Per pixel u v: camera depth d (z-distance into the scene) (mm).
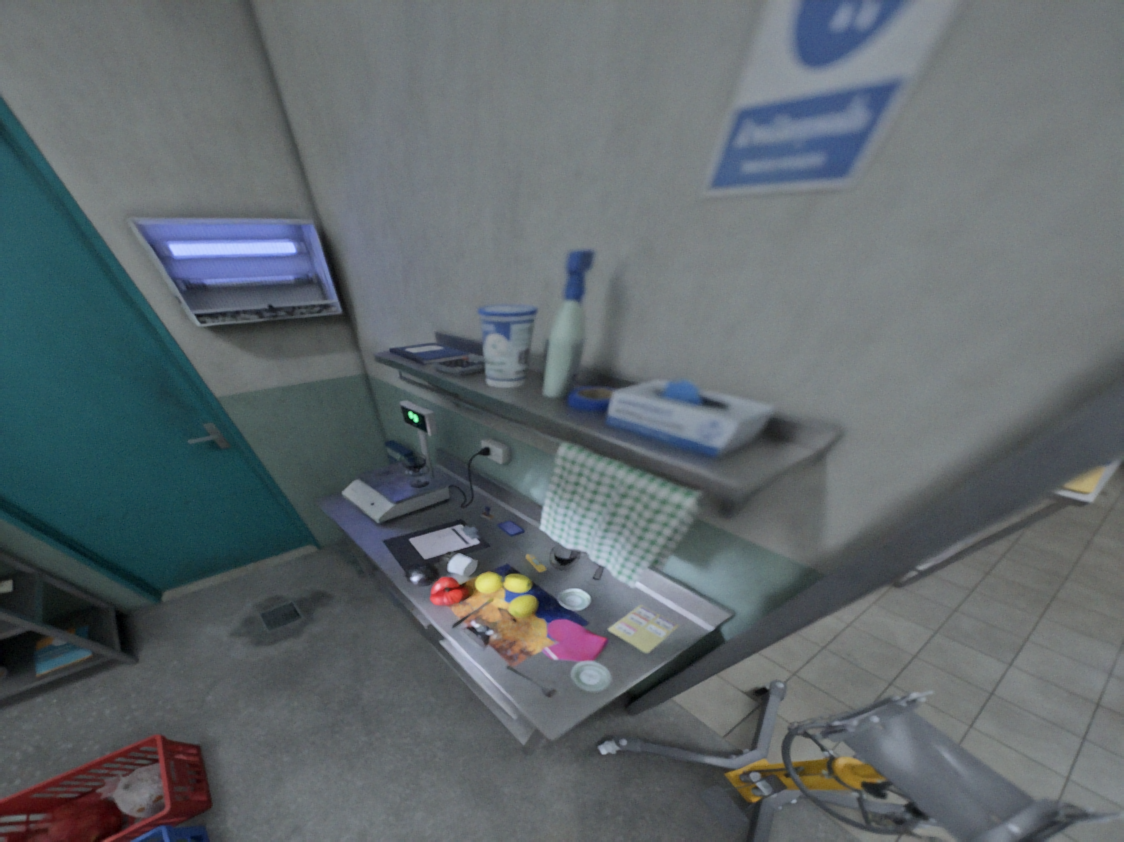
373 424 1984
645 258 621
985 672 1739
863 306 473
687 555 939
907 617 1990
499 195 747
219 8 920
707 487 544
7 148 947
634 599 1082
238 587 2195
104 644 1743
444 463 1653
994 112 343
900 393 494
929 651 1828
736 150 472
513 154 680
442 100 719
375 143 904
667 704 1632
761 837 1199
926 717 1580
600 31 503
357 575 2266
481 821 1312
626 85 515
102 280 1186
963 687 1683
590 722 1574
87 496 1603
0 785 1409
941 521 481
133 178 1035
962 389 453
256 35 973
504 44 592
